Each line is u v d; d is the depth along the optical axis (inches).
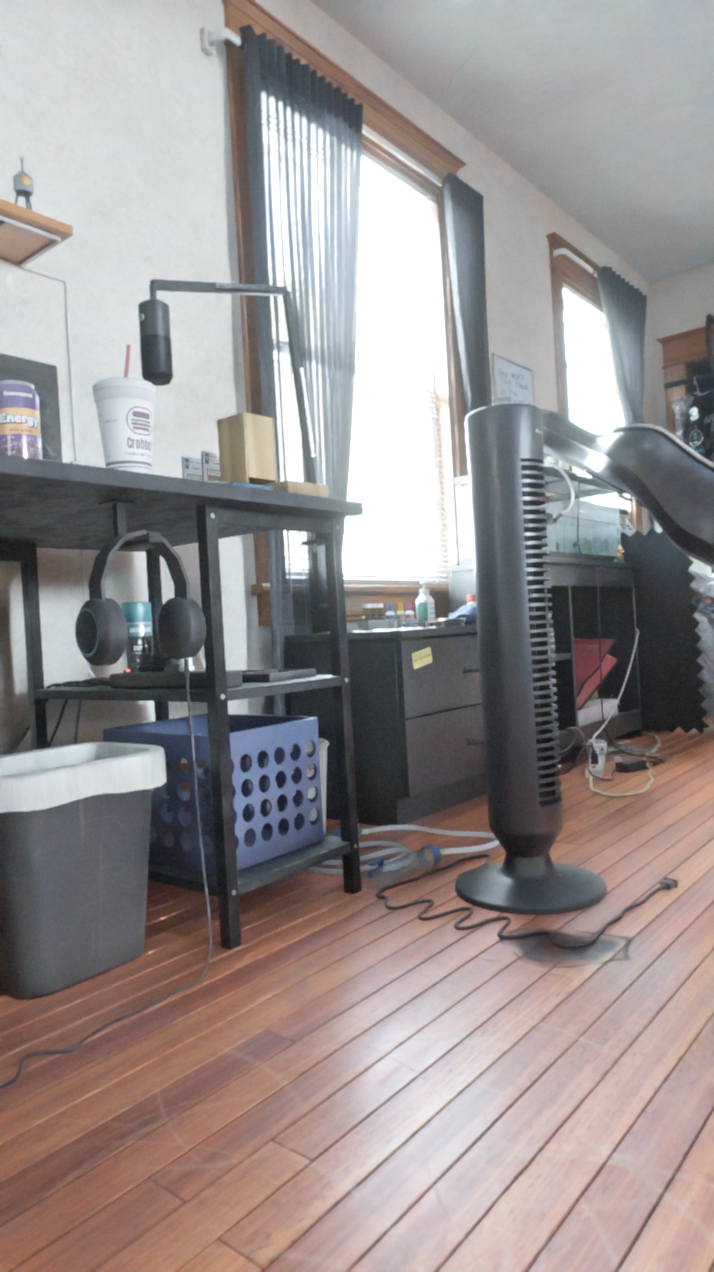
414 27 109.03
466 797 91.13
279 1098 35.15
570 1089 34.60
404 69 117.16
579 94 125.01
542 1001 42.67
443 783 84.17
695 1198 27.80
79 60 76.91
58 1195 29.76
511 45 113.49
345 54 108.55
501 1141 31.41
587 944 49.36
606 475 66.64
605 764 108.62
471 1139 31.64
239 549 90.15
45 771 45.25
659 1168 29.40
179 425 84.36
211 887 52.89
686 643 128.75
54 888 46.43
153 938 54.75
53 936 46.48
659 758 110.79
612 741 127.14
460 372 126.51
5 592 69.18
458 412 125.57
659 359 196.58
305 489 57.63
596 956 47.82
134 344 80.43
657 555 129.13
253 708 90.80
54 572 72.77
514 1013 41.54
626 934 50.92
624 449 64.13
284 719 64.53
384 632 80.07
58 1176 30.82
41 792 44.78
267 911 58.79
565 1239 26.30
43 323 72.93
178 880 55.04
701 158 144.71
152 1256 26.55
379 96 114.15
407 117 119.37
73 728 73.58
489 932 52.49
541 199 153.08
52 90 74.58
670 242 177.11
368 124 110.49
